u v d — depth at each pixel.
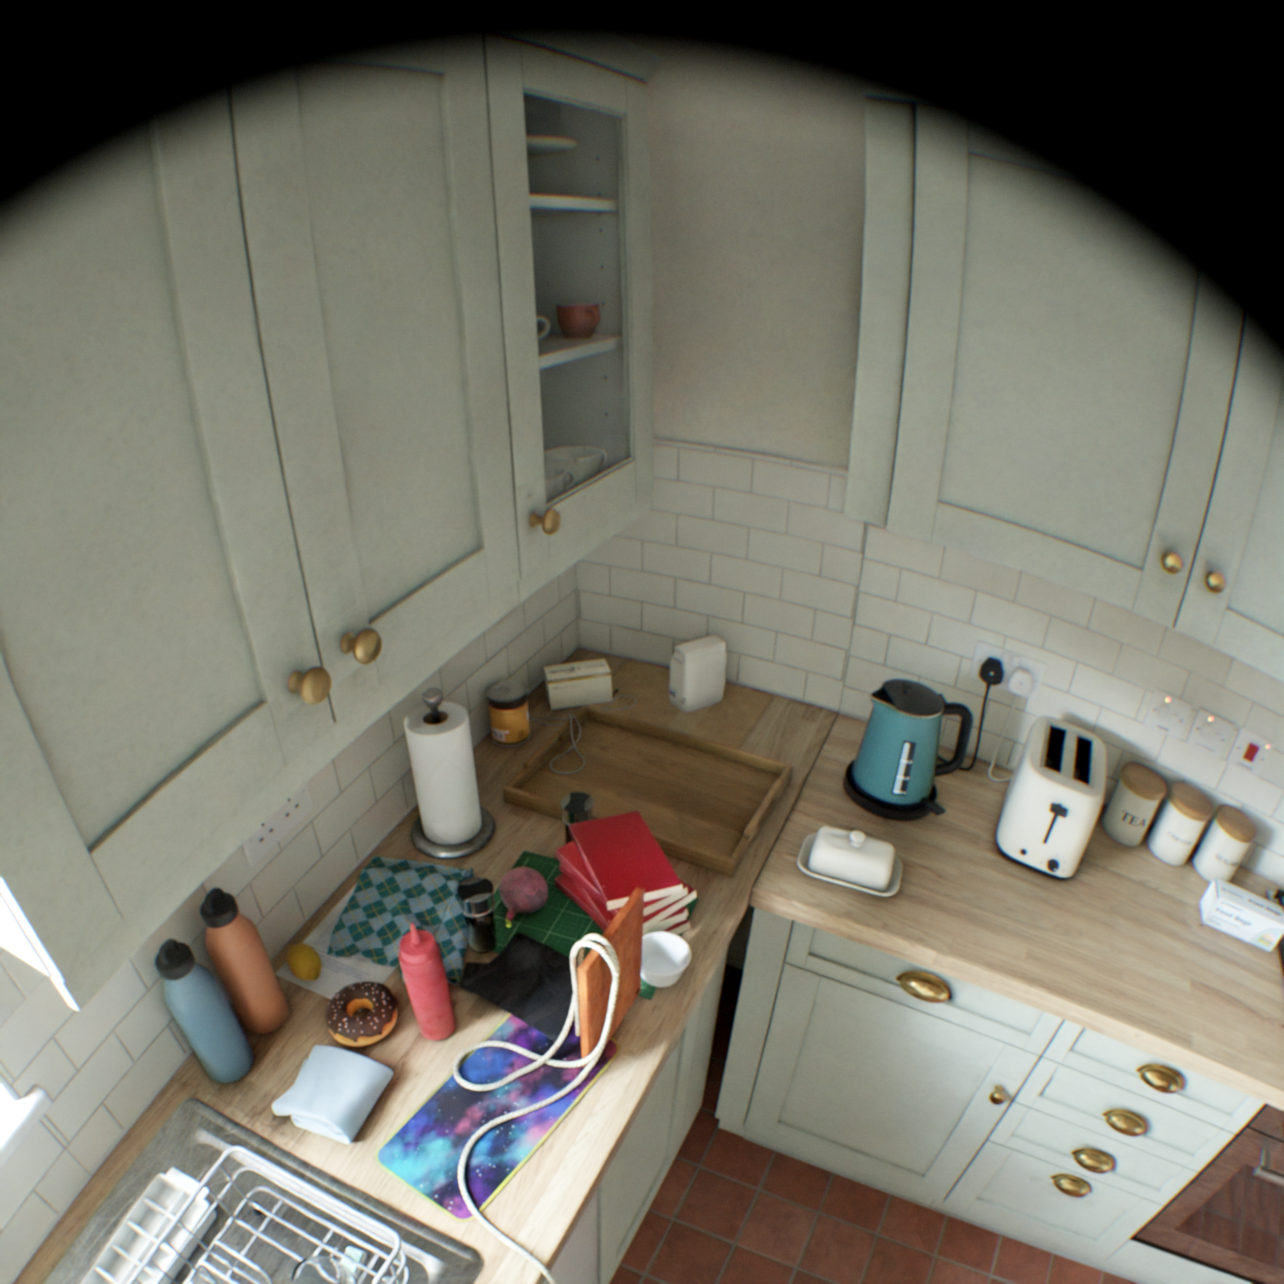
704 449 1.405
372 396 0.620
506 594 0.953
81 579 0.464
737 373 1.258
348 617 0.721
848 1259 1.883
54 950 0.557
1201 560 0.841
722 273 1.106
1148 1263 1.579
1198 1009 1.171
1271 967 1.220
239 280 0.427
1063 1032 1.291
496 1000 1.227
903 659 1.544
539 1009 1.213
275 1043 1.212
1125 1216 1.517
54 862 0.531
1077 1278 1.780
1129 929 1.290
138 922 0.635
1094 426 0.803
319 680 0.677
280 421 0.540
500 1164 1.076
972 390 0.862
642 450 1.103
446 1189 1.056
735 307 1.152
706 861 1.390
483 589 0.899
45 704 0.482
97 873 0.573
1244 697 1.171
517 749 1.640
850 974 1.455
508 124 0.525
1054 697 1.421
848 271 1.005
